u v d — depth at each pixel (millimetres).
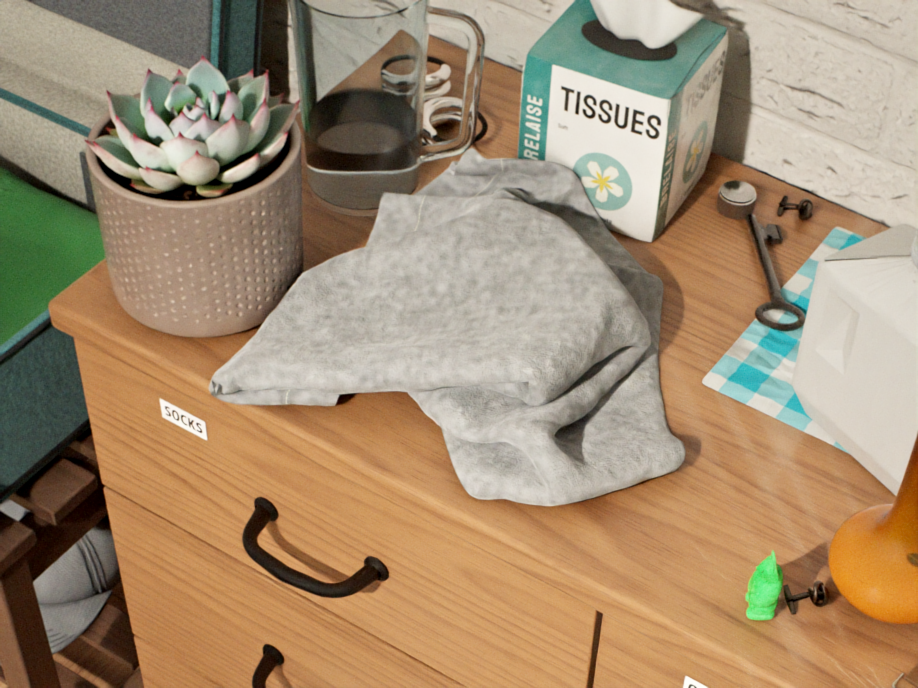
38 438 1458
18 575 1475
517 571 1090
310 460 1134
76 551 1780
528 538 1061
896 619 1010
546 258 1140
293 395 1106
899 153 1248
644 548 1062
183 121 1044
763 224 1270
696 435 1127
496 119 1329
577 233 1160
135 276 1110
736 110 1304
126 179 1093
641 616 1036
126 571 1388
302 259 1170
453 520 1075
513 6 1350
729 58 1272
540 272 1133
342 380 1087
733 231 1262
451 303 1128
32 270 1547
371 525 1146
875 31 1189
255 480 1188
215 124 1043
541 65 1171
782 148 1303
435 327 1116
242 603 1316
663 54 1181
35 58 1602
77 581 1793
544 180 1233
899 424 1053
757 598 1013
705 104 1225
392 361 1084
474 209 1165
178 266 1091
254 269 1112
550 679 1153
